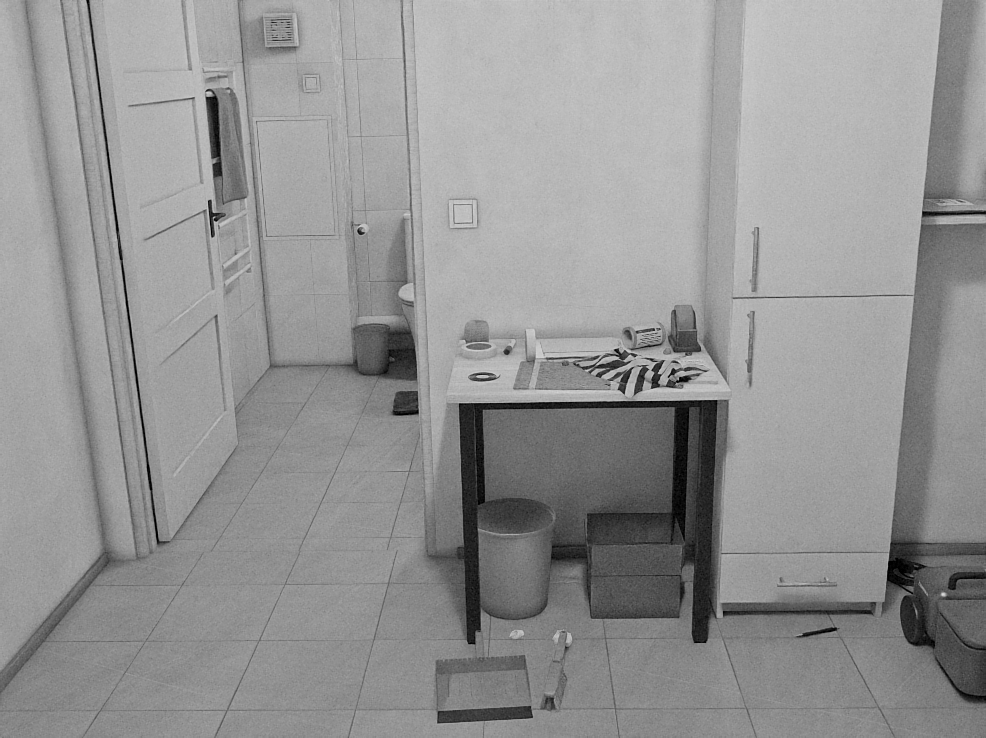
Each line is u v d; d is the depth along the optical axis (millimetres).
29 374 2965
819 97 2587
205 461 4028
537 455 3335
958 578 2763
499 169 3074
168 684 2778
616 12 2937
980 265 3119
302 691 2732
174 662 2880
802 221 2677
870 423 2832
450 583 3283
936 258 3116
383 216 5745
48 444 3075
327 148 5342
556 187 3085
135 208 3324
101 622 3097
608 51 2968
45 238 3075
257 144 5346
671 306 3181
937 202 2917
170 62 3741
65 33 3003
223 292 4576
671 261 3140
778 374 2798
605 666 2812
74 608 3181
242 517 3795
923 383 3230
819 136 2614
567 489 3366
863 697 2651
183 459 3803
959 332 3180
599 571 3001
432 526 3433
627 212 3101
